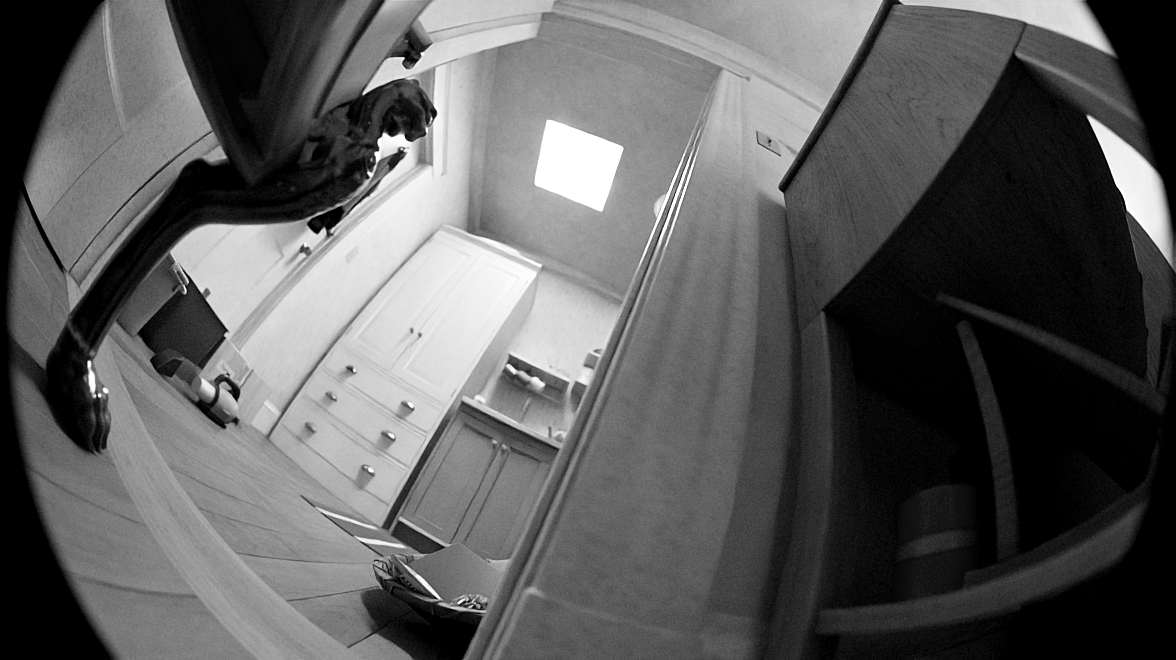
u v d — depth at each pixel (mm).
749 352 348
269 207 260
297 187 278
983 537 176
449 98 2060
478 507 1699
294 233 1488
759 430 321
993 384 159
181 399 499
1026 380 174
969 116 151
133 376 271
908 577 153
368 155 343
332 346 2095
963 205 197
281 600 199
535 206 3139
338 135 312
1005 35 81
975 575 99
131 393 227
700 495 256
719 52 1704
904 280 277
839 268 333
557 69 2168
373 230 2078
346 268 1962
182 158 347
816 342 331
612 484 245
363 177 347
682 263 402
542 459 1945
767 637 197
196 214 193
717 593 223
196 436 413
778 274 476
